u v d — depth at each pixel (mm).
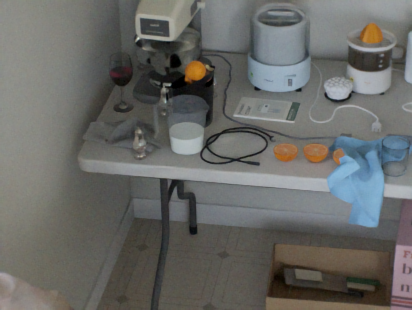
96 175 3666
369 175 3081
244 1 3692
